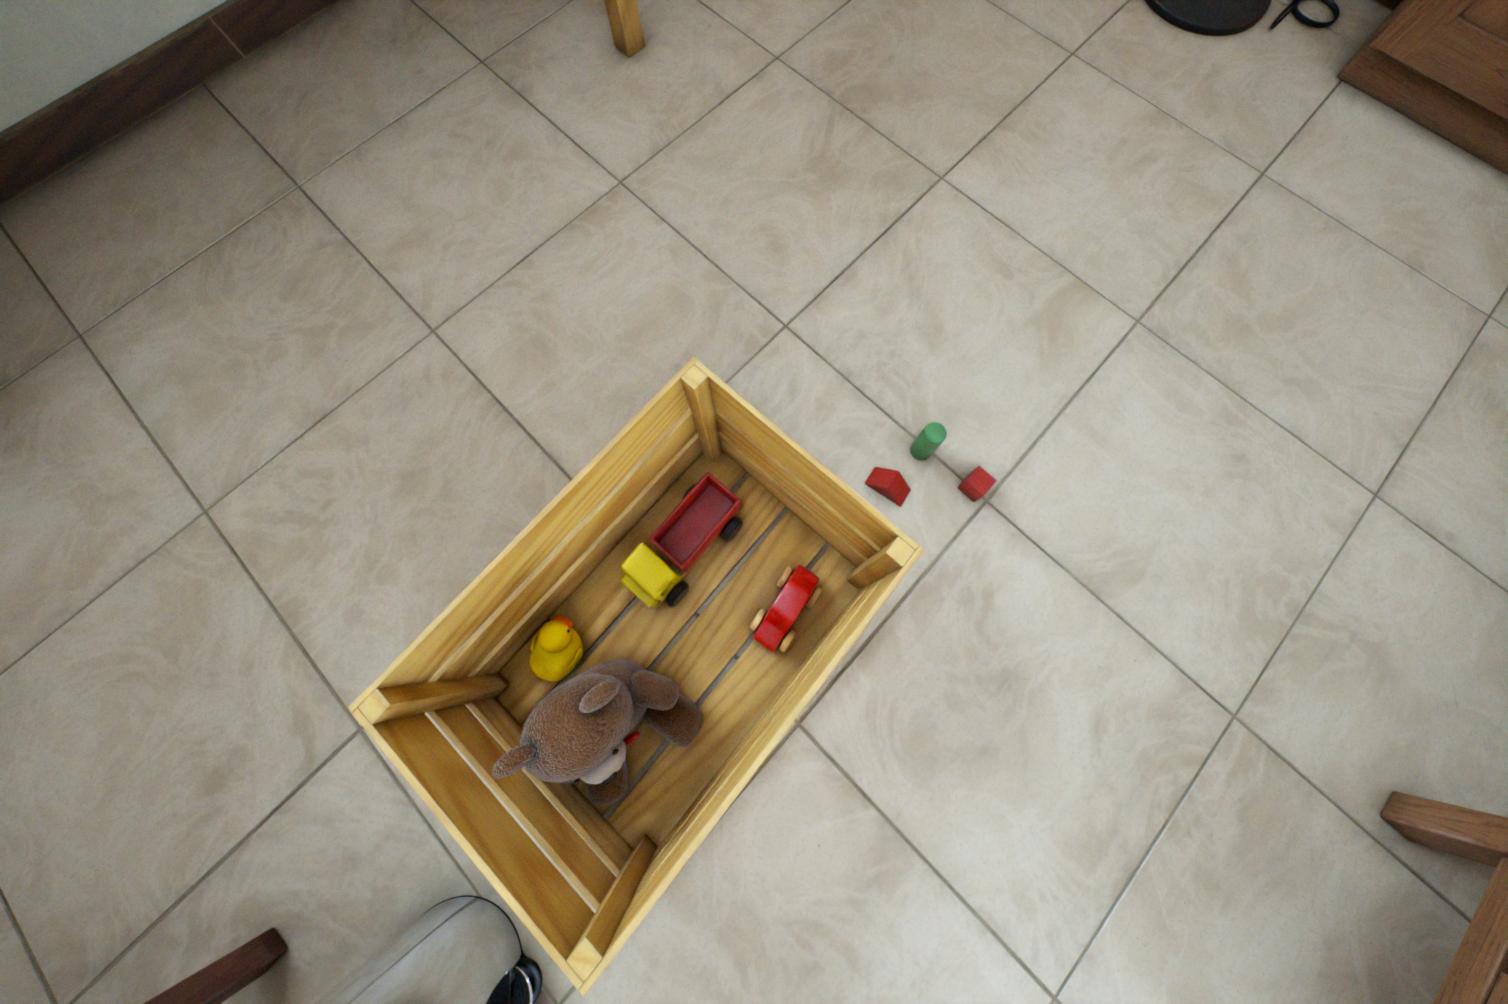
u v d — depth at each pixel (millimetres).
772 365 828
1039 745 675
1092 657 705
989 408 806
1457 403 807
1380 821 650
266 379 824
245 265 883
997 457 784
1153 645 711
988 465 781
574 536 602
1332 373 821
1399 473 776
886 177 931
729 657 699
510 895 426
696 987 606
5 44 820
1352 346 834
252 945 591
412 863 641
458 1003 499
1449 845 595
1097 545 747
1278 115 968
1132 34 1026
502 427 800
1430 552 743
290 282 873
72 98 896
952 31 1030
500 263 883
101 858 644
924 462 783
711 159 943
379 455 788
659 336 843
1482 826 568
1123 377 820
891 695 692
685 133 960
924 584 733
